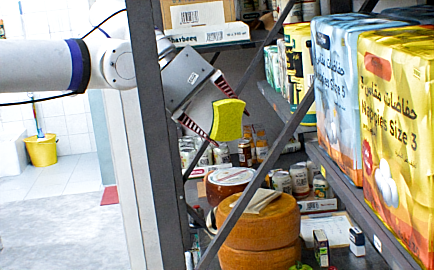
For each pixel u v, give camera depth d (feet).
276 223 5.009
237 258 5.136
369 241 5.656
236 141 9.486
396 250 2.385
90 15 4.535
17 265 12.483
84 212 14.947
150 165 3.911
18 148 18.596
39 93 19.501
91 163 18.879
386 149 2.396
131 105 9.231
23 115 19.652
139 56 3.725
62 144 19.985
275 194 5.350
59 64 3.717
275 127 9.467
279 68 5.170
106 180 16.711
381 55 2.339
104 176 16.678
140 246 9.799
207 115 9.348
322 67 3.344
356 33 2.822
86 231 13.802
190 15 6.825
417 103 2.037
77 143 20.008
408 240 2.290
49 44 3.732
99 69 3.859
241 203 4.068
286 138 3.970
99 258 12.397
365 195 2.817
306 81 4.158
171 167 3.923
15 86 3.635
